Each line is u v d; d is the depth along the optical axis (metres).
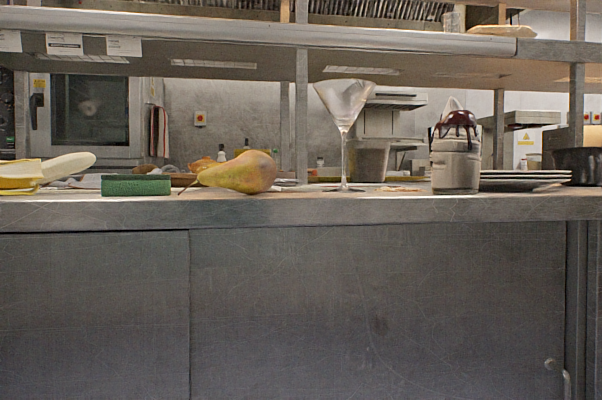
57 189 0.792
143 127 2.832
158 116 3.305
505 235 0.730
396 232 0.695
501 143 1.680
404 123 4.124
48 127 2.637
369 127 3.904
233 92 3.829
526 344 0.742
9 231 0.528
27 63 1.300
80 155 0.685
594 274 0.717
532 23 4.344
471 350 0.724
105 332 0.598
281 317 0.664
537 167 1.946
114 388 0.602
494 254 0.727
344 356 0.684
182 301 0.616
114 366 0.601
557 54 1.265
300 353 0.671
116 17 1.023
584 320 0.734
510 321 0.736
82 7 3.471
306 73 1.143
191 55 1.213
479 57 1.228
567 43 1.270
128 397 0.606
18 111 1.372
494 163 1.695
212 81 3.794
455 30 1.290
